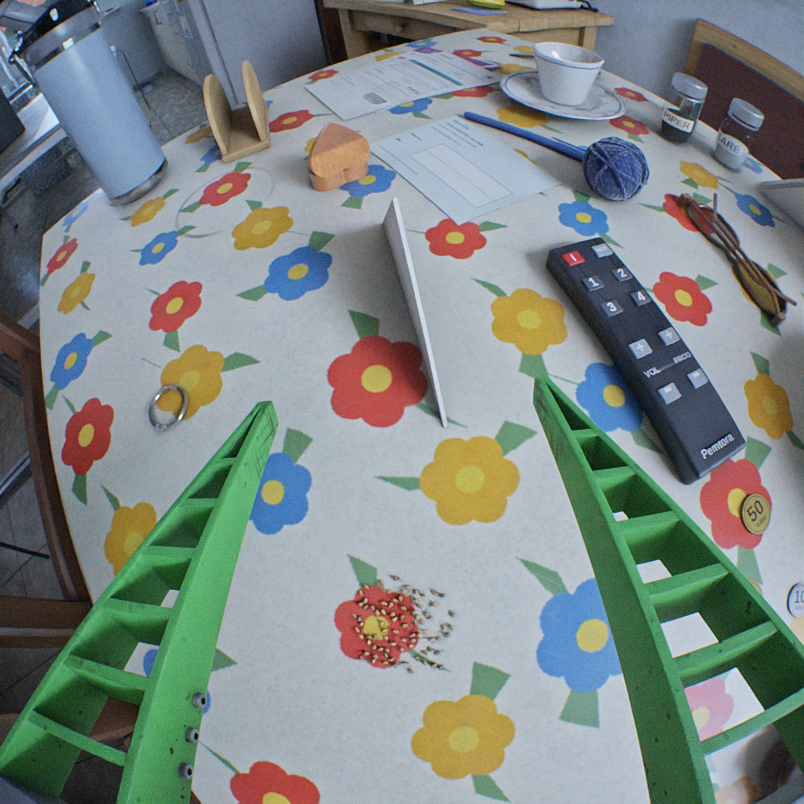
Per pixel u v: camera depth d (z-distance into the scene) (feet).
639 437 0.686
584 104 1.161
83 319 0.946
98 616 0.191
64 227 1.211
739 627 0.170
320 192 1.034
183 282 0.943
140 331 0.892
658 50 2.012
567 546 0.624
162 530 0.255
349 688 0.557
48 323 0.969
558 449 0.320
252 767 0.496
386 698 0.547
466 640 0.578
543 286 0.837
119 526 0.691
